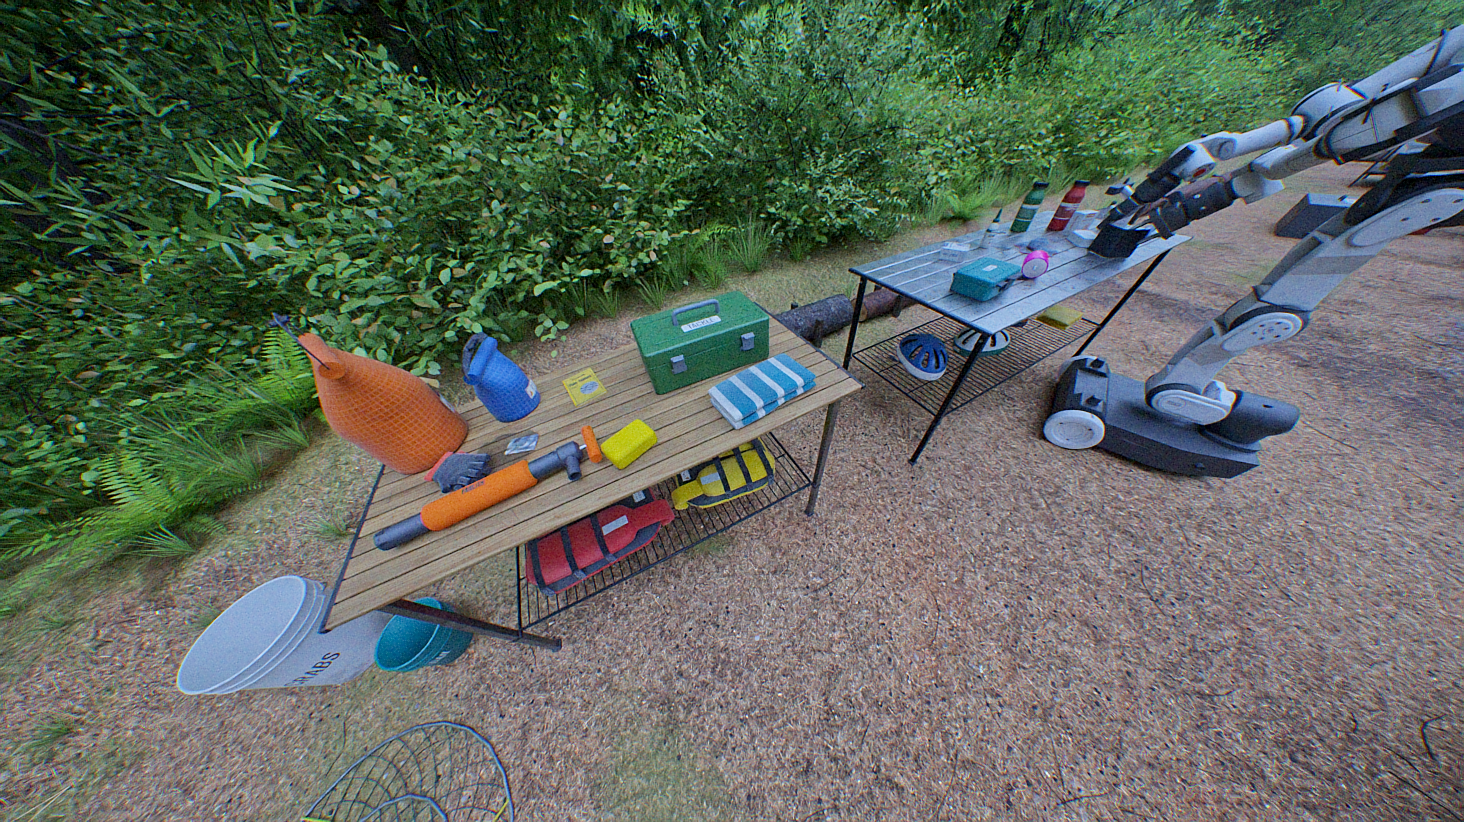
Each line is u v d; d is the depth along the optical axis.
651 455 0.681
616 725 0.878
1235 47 4.428
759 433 0.696
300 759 0.860
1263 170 0.769
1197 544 1.036
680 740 0.845
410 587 0.519
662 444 0.700
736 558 1.199
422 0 2.581
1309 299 0.842
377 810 0.773
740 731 0.848
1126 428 1.222
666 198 2.215
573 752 0.842
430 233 1.812
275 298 1.903
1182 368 1.111
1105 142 3.571
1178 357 1.157
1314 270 0.808
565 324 1.832
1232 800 0.652
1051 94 4.565
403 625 0.979
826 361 0.849
